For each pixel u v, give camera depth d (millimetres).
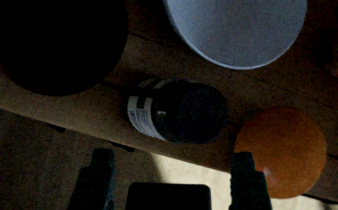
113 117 413
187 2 418
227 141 451
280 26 417
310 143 387
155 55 423
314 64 480
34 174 1275
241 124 455
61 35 391
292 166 382
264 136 389
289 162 382
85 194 248
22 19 380
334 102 491
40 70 388
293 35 401
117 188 1355
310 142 387
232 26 431
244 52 414
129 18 414
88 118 406
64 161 1302
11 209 1256
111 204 281
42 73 389
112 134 413
